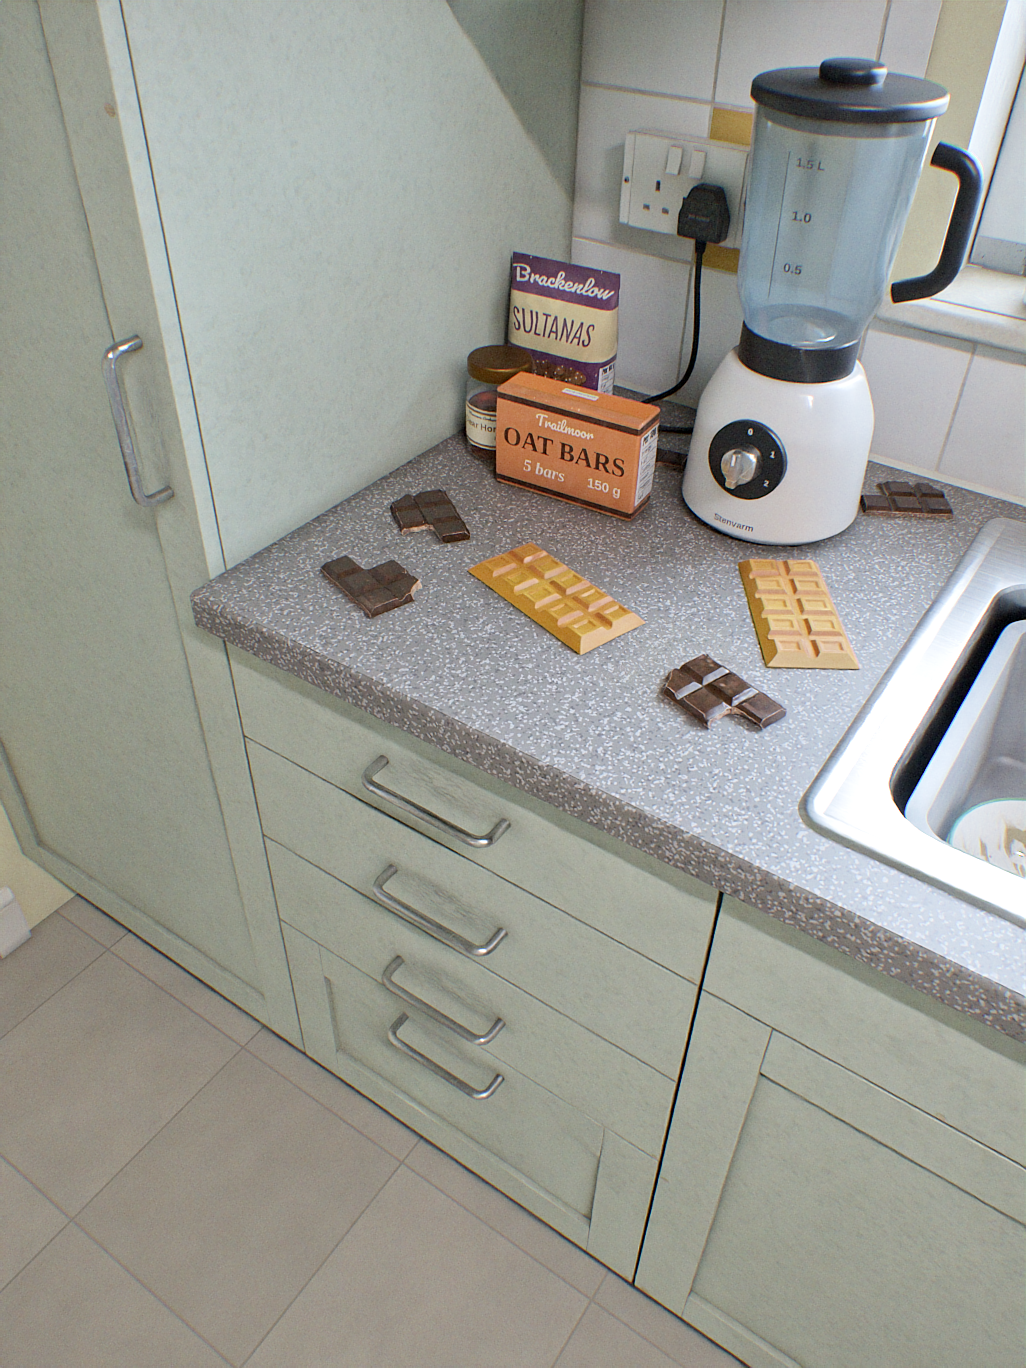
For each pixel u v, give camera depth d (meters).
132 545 0.976
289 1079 1.534
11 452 1.013
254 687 0.969
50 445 0.965
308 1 0.770
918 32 0.896
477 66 0.948
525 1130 1.155
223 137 0.754
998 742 0.992
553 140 1.087
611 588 0.919
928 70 0.912
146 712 1.145
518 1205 1.403
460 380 1.110
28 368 0.918
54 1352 1.257
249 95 0.758
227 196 0.776
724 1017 0.824
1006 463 1.042
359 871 1.041
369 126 0.867
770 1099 0.860
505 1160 1.229
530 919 0.909
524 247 1.116
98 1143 1.453
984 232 1.061
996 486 1.060
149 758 1.204
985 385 1.015
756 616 0.886
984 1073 0.693
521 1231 1.378
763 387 0.903
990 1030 0.669
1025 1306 0.812
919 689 0.819
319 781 0.992
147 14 0.672
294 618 0.873
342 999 1.253
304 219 0.846
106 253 0.763
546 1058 1.024
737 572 0.944
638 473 0.976
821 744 0.771
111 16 0.654
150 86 0.692
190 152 0.736
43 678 1.257
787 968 0.750
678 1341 1.283
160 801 1.251
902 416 1.077
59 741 1.334
